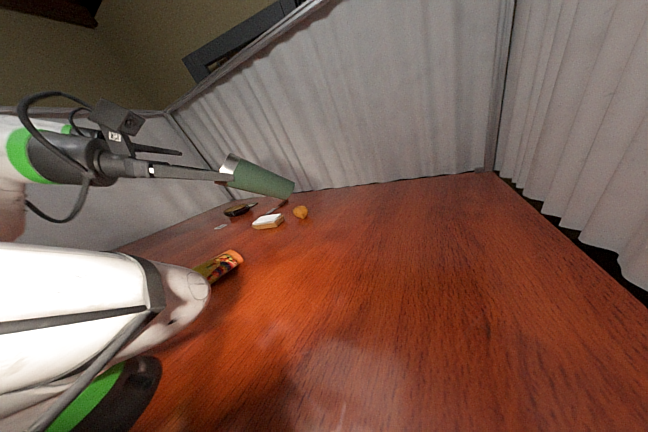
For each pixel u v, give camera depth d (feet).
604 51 0.920
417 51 2.296
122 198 3.883
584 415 0.552
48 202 3.179
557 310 0.826
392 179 3.485
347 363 0.831
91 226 3.562
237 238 2.636
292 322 1.103
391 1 2.123
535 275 1.008
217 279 1.688
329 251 1.733
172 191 4.670
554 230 1.287
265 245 2.194
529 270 1.045
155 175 0.953
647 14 0.775
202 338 1.153
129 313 0.455
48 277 0.377
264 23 3.204
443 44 2.173
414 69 2.430
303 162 3.963
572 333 0.738
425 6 2.057
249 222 3.225
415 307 1.003
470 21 2.013
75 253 0.467
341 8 2.297
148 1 3.879
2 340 0.314
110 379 0.816
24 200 0.933
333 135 3.335
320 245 1.879
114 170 0.984
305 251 1.840
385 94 2.729
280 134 3.807
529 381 0.644
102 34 4.756
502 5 1.781
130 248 3.517
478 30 2.032
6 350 0.321
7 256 0.355
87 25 4.667
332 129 3.276
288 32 2.670
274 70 3.086
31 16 3.995
